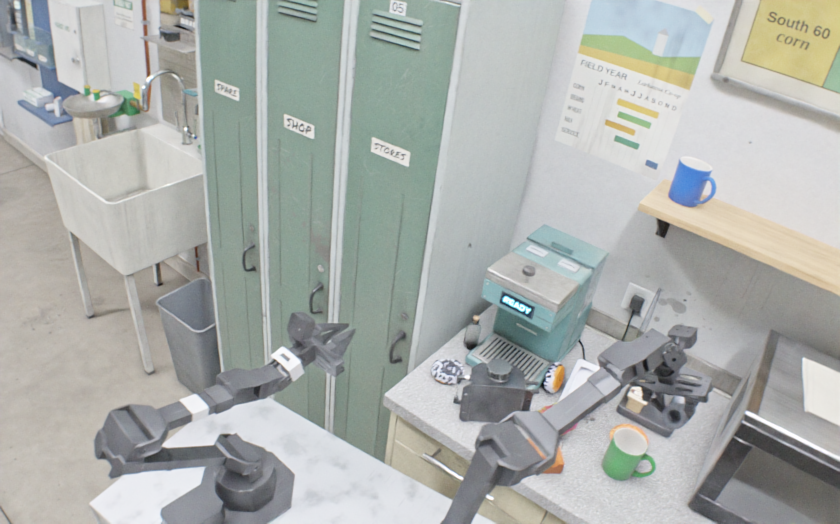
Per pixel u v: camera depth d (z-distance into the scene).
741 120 1.274
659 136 1.406
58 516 1.873
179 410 0.962
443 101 1.182
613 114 1.455
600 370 0.945
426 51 1.159
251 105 1.550
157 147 2.586
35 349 2.533
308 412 1.992
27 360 2.467
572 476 1.252
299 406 2.014
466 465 1.379
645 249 1.543
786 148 1.236
